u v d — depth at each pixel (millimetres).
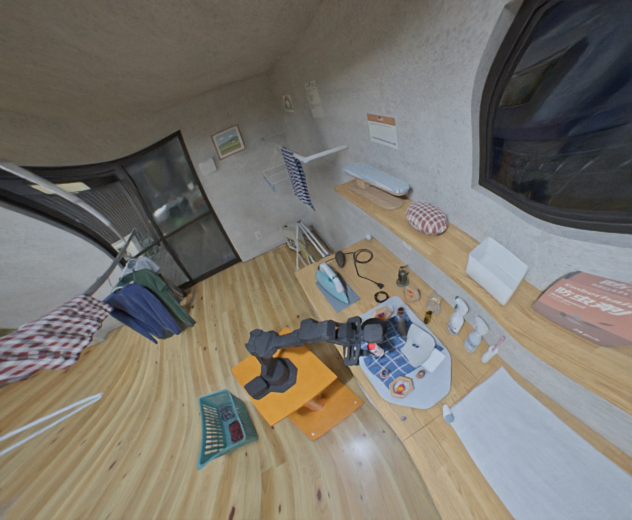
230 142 2197
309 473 1082
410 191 995
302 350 1136
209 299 2680
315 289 1345
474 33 398
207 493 1133
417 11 470
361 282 1312
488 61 413
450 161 686
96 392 1838
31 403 1964
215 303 2607
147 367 1932
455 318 878
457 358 831
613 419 526
